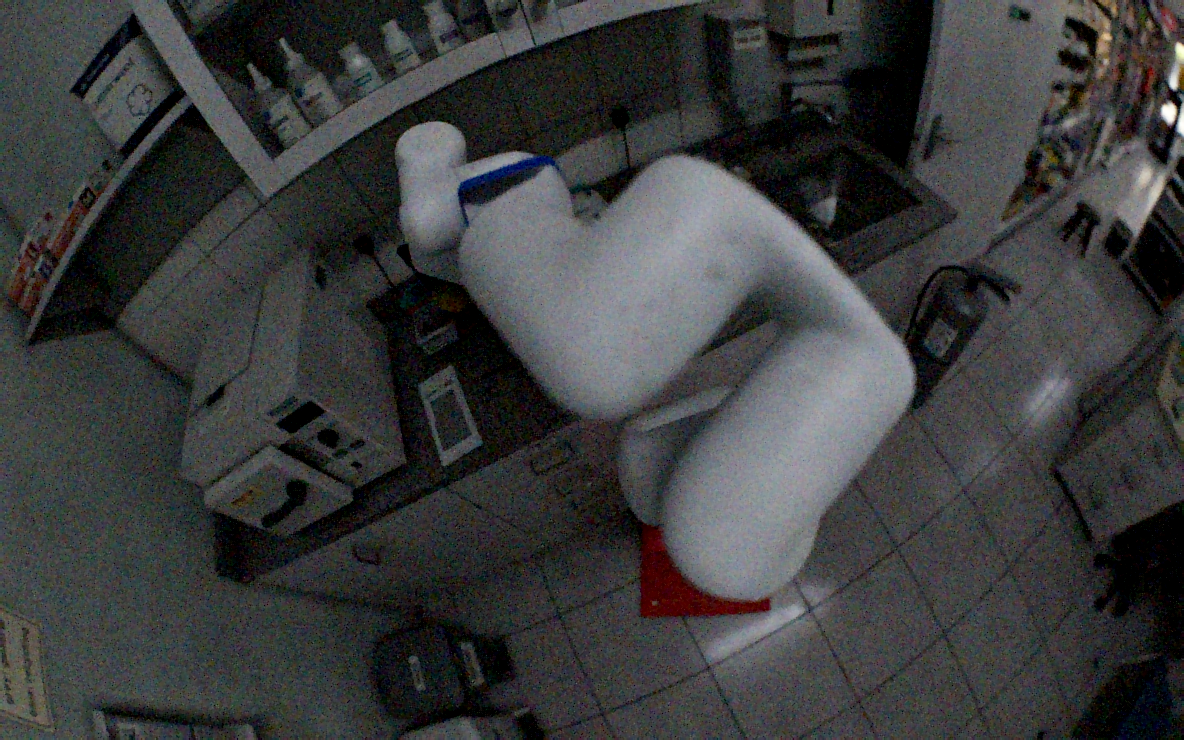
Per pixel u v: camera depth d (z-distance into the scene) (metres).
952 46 0.608
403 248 0.560
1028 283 1.590
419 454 0.867
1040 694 0.750
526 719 1.249
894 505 1.357
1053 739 0.556
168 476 0.726
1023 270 1.634
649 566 1.480
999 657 0.923
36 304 0.336
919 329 1.276
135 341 0.716
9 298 0.270
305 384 0.603
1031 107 0.799
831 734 1.022
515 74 0.762
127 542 0.518
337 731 0.813
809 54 0.867
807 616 1.264
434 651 1.098
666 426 0.409
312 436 0.669
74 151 0.316
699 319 0.188
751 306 0.857
